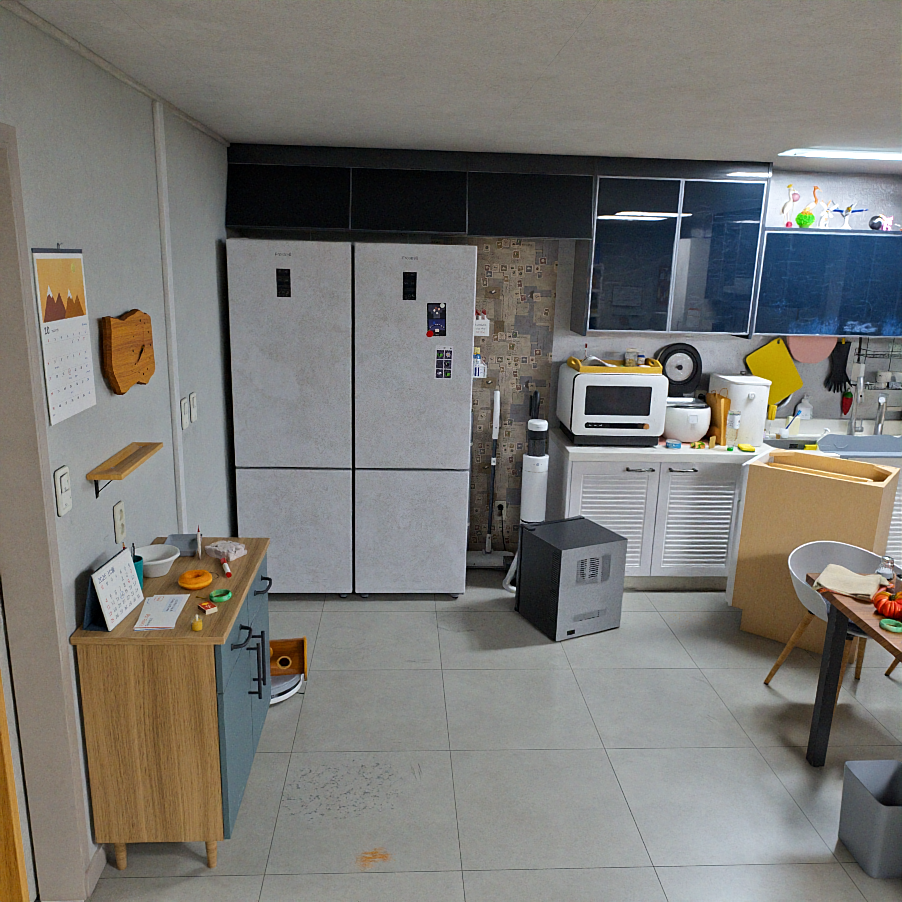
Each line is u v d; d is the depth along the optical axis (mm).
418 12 1752
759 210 4170
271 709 3206
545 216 4066
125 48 2140
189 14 1814
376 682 3430
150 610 2272
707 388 4747
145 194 2706
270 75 2418
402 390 3954
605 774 2858
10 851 1173
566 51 2045
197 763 2238
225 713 2221
